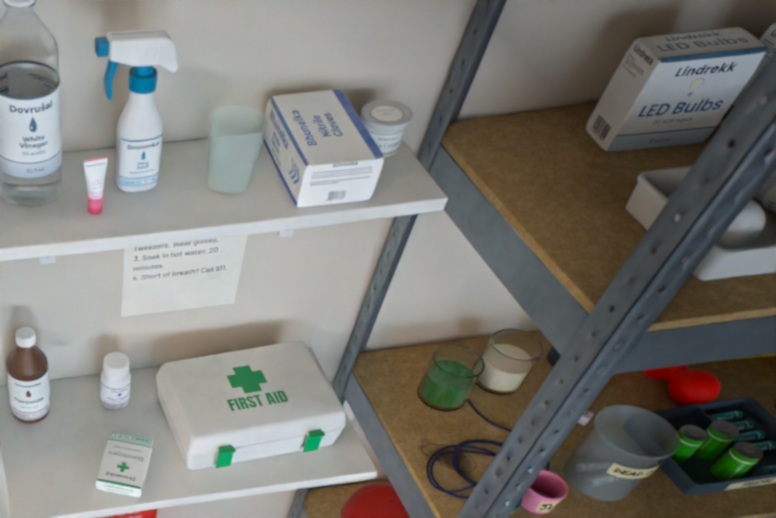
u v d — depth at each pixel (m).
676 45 1.102
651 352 0.985
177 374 1.376
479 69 1.184
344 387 1.591
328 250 1.376
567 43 1.184
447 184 1.201
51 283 1.315
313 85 1.147
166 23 1.045
